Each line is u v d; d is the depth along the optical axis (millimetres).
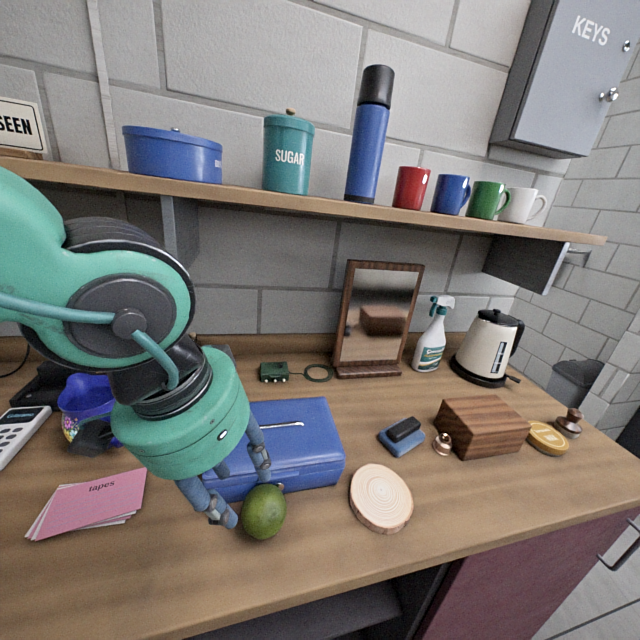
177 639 345
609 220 2103
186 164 482
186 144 471
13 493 444
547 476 605
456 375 930
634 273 1959
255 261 796
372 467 550
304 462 476
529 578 657
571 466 638
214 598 363
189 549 407
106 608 343
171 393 199
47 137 584
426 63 707
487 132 818
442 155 810
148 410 199
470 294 1050
